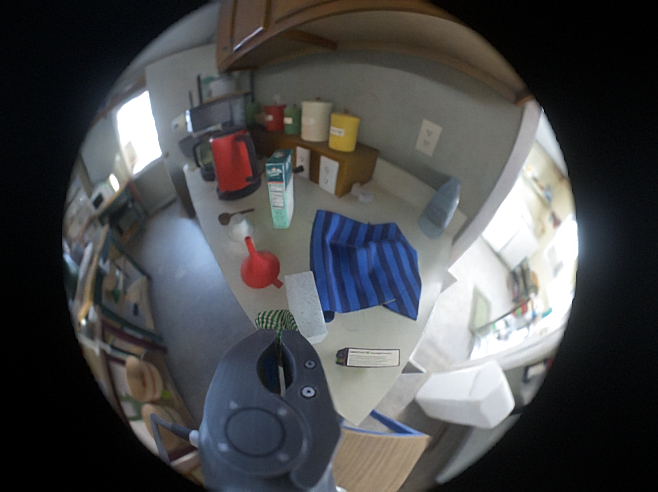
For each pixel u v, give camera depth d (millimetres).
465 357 842
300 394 56
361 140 557
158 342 741
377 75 325
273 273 317
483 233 1861
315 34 220
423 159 422
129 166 935
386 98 372
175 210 1786
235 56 295
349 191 529
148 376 366
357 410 175
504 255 1580
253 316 271
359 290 315
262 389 55
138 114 609
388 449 131
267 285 310
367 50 263
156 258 1253
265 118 573
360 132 536
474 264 1552
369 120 476
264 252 323
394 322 280
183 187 1348
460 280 1388
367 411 172
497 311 1080
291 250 371
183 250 1376
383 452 128
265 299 295
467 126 236
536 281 684
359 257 339
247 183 471
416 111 334
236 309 1106
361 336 263
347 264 348
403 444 133
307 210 461
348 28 162
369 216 467
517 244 1258
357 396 192
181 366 702
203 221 412
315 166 506
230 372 60
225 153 364
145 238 1405
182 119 424
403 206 523
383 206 507
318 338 194
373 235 414
